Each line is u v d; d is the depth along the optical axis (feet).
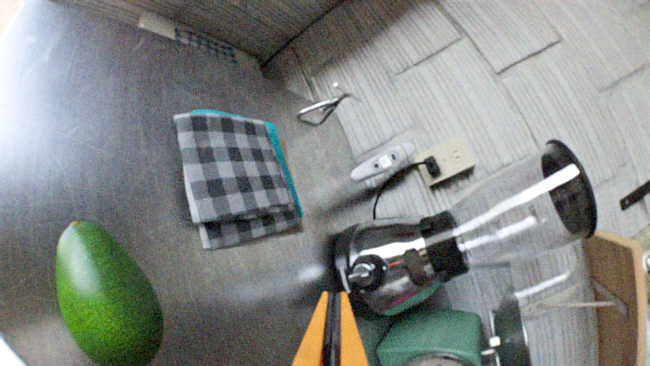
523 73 1.371
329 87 2.309
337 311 0.265
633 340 0.431
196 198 0.744
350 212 1.645
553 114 1.256
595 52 0.985
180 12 1.744
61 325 0.316
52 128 0.442
